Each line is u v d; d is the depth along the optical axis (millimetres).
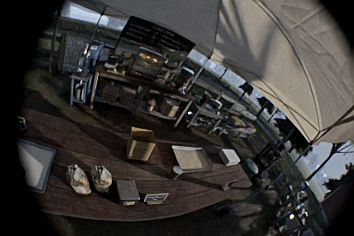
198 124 3529
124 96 2208
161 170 858
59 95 1292
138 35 1790
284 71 1060
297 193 2130
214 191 950
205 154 1284
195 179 965
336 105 333
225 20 1341
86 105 1759
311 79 706
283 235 1012
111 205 424
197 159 1180
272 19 640
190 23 1734
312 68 508
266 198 2647
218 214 1601
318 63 358
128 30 1608
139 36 1816
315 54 331
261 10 667
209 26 1742
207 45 2550
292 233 894
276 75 1269
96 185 376
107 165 606
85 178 323
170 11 1398
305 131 1028
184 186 848
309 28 227
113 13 1207
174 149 1116
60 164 336
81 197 324
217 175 1147
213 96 8064
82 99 1607
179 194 765
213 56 2785
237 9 912
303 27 267
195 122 3522
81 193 331
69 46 1361
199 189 894
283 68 1043
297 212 1296
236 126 4337
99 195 418
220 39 2007
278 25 661
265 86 1643
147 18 1652
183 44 2318
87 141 604
